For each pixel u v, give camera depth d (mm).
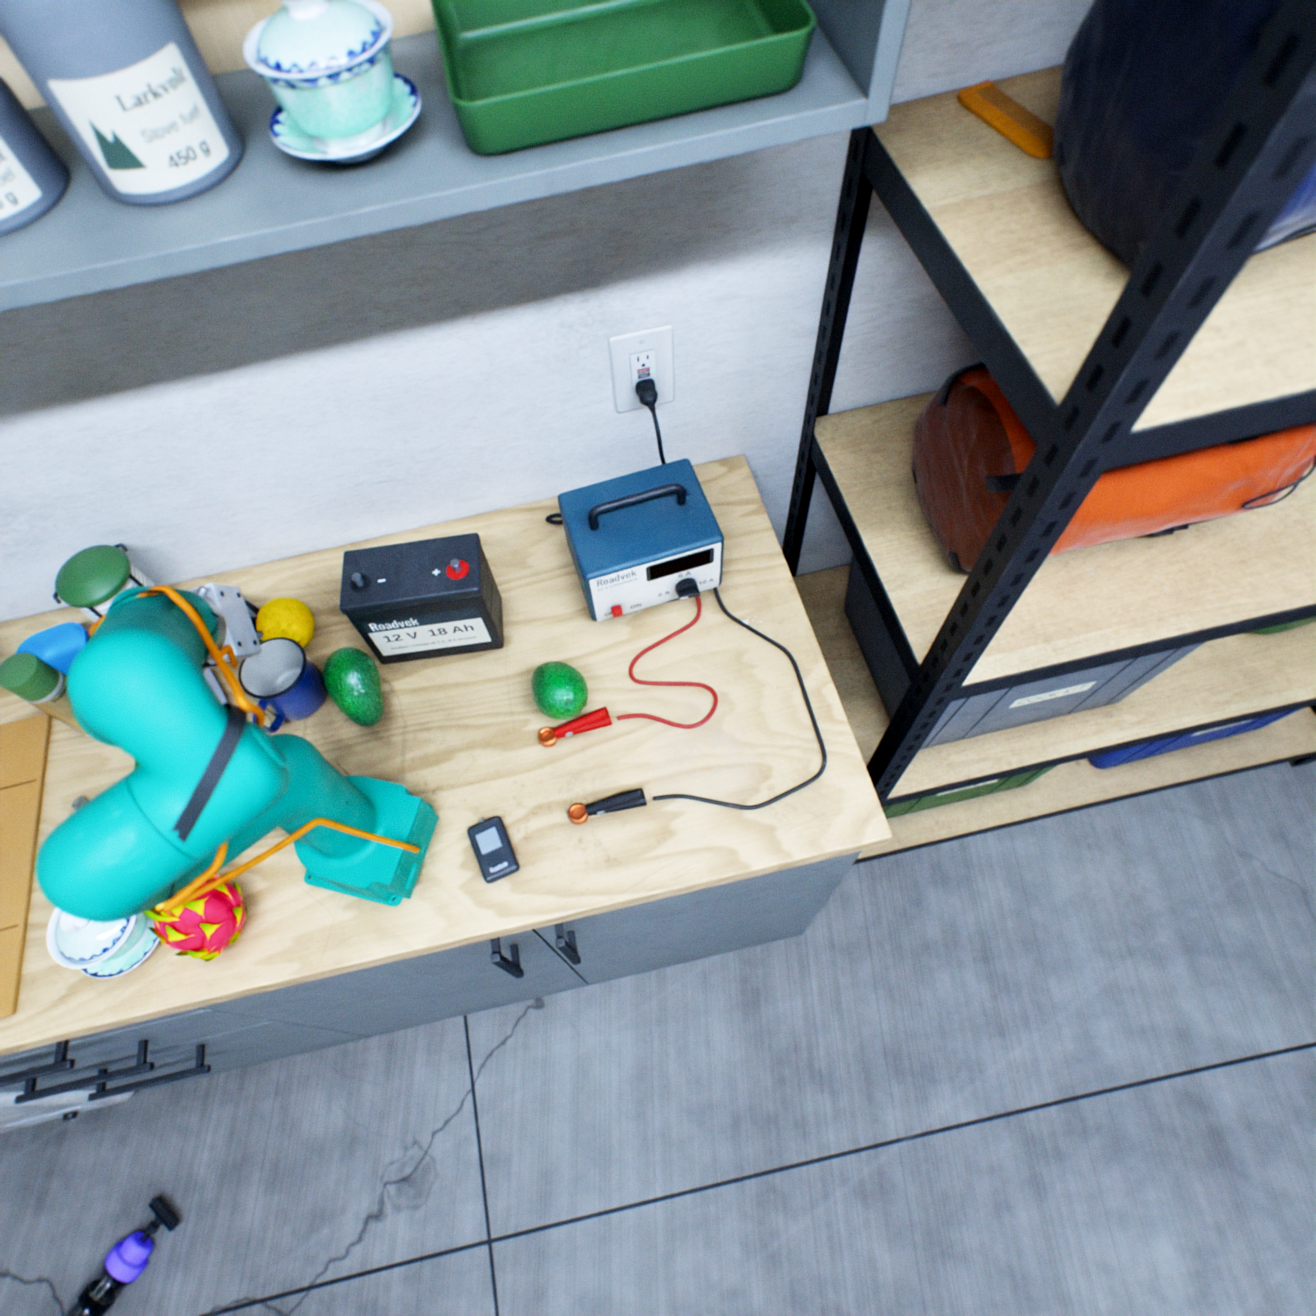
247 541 1168
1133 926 1689
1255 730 1764
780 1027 1656
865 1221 1490
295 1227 1565
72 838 520
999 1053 1600
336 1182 1594
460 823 986
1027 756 1347
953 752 1362
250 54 535
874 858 1733
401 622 1012
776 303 1003
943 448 968
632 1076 1637
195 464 1027
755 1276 1465
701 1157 1560
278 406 978
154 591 648
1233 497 935
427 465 1115
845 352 1097
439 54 649
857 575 1366
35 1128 1692
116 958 908
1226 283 478
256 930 944
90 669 504
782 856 932
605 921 1110
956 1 755
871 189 892
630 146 565
